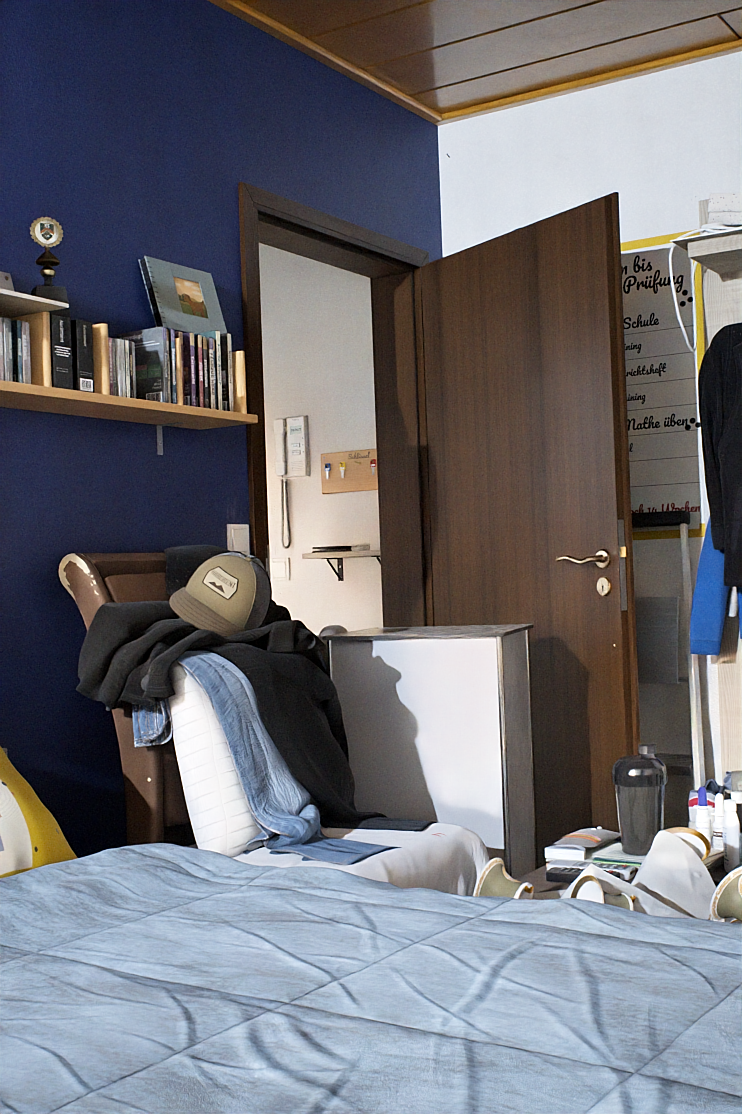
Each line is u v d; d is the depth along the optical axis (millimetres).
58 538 2802
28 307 2529
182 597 2734
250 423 3122
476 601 3900
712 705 3815
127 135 3036
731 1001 1359
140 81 3081
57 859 2142
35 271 2777
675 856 2197
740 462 3453
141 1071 1227
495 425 3806
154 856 2066
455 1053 1233
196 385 2972
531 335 3661
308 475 4571
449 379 3991
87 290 2906
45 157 2815
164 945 1640
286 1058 1244
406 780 3142
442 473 4032
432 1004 1377
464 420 3932
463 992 1414
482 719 3089
